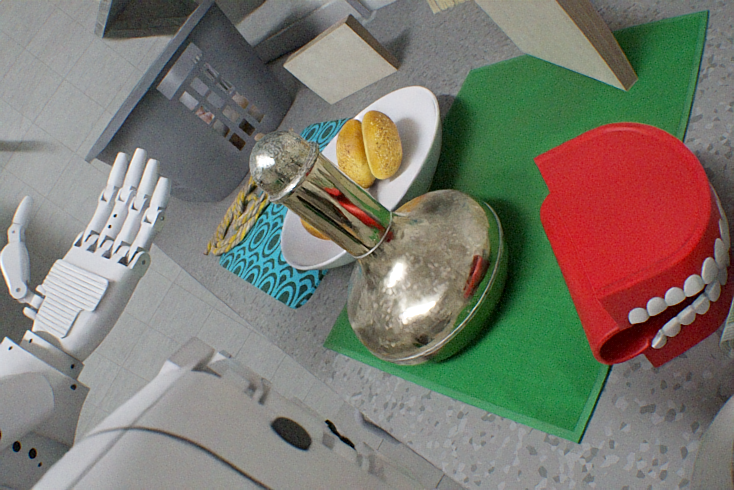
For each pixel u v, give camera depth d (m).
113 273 0.416
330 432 0.102
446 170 0.544
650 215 0.238
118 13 1.388
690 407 0.244
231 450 0.054
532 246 0.397
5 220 1.399
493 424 0.337
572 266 0.283
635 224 0.240
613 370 0.294
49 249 1.466
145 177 0.452
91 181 1.506
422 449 0.369
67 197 1.478
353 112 0.841
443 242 0.372
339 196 0.358
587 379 0.301
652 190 0.246
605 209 0.256
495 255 0.368
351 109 0.855
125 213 0.457
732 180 0.292
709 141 0.321
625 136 0.278
